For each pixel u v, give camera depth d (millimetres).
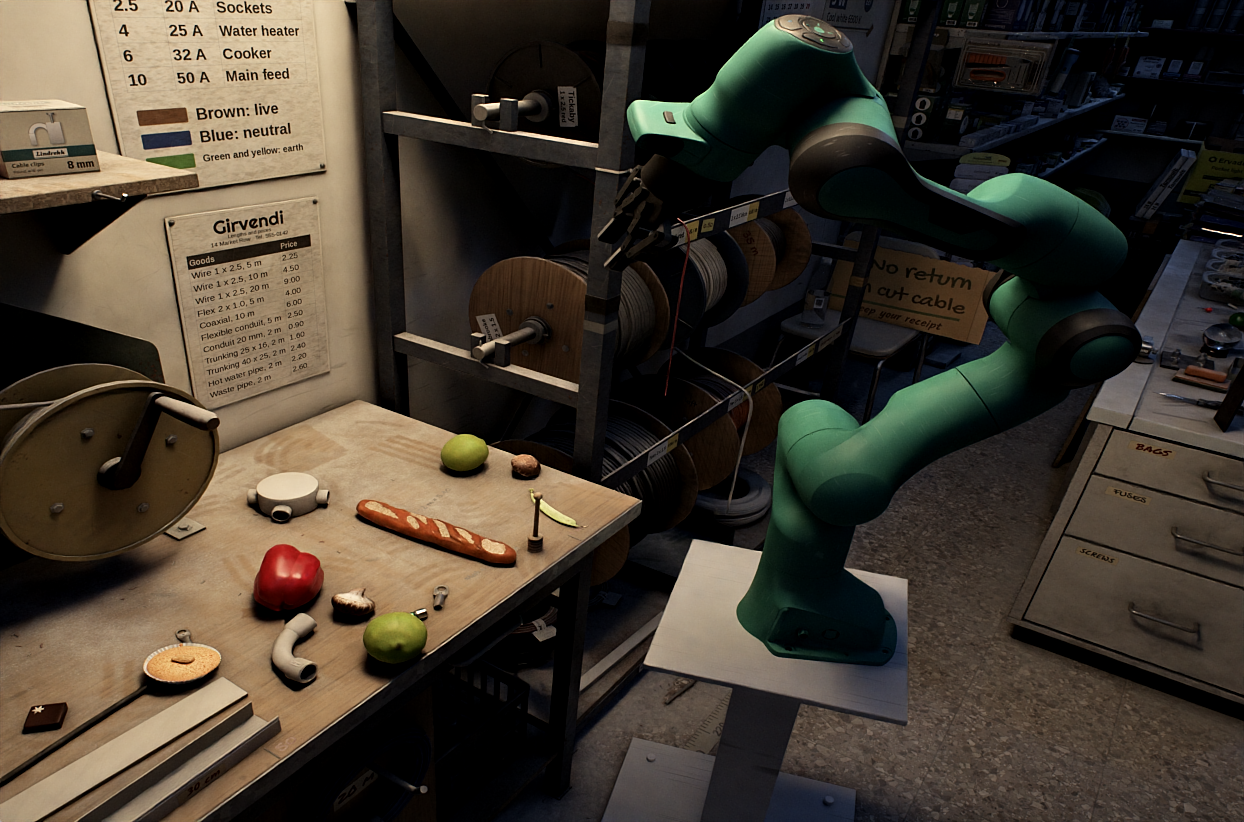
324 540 1219
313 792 1112
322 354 1511
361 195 1451
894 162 786
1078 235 929
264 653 1013
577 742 1902
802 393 2546
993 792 1855
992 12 2980
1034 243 921
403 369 1608
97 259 1138
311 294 1441
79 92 1044
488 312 1596
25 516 949
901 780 1867
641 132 847
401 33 1341
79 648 1001
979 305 3068
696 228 1425
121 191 899
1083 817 1812
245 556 1175
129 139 1108
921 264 3148
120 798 814
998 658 2239
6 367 987
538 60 1305
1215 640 2011
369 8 1265
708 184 908
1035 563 2152
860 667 1252
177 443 1071
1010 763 1929
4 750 868
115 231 1143
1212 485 1870
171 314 1254
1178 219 4289
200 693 944
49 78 1012
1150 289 2804
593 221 1228
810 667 1245
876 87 3177
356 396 1624
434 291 1687
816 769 1879
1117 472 1959
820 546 1193
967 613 2398
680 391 2122
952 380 1103
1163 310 2588
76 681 956
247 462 1394
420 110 1484
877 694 1205
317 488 1281
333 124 1353
